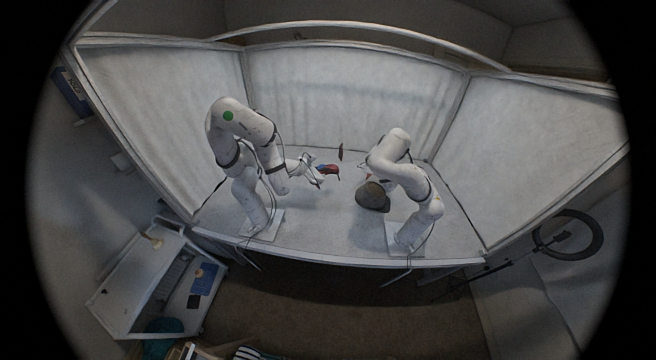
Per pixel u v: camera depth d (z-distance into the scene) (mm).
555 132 297
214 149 370
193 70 535
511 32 627
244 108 311
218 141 359
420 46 984
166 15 479
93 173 377
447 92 896
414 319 937
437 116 1048
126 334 278
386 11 837
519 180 471
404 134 396
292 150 1344
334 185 991
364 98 1063
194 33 726
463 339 746
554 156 309
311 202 864
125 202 561
